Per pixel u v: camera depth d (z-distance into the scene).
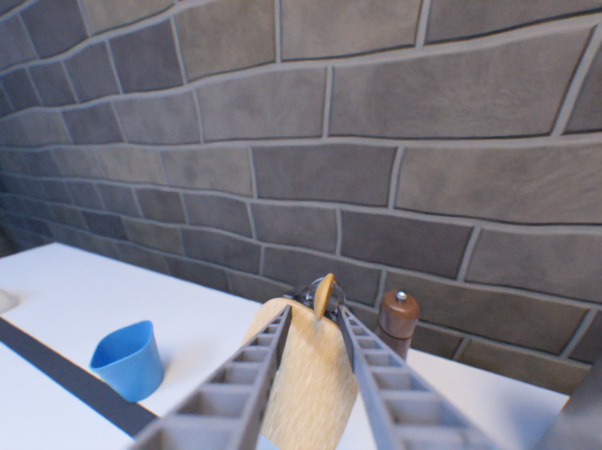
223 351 0.352
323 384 0.143
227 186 0.588
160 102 0.570
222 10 0.420
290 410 0.144
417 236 0.435
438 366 0.326
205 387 0.069
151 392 0.288
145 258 0.932
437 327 0.495
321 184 0.476
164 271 0.908
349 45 0.361
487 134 0.334
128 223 0.876
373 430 0.065
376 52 0.350
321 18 0.362
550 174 0.323
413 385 0.074
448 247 0.420
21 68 0.764
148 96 0.579
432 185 0.390
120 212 0.869
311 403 0.142
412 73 0.342
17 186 1.214
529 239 0.363
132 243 0.927
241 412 0.066
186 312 0.437
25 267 0.609
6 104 0.907
